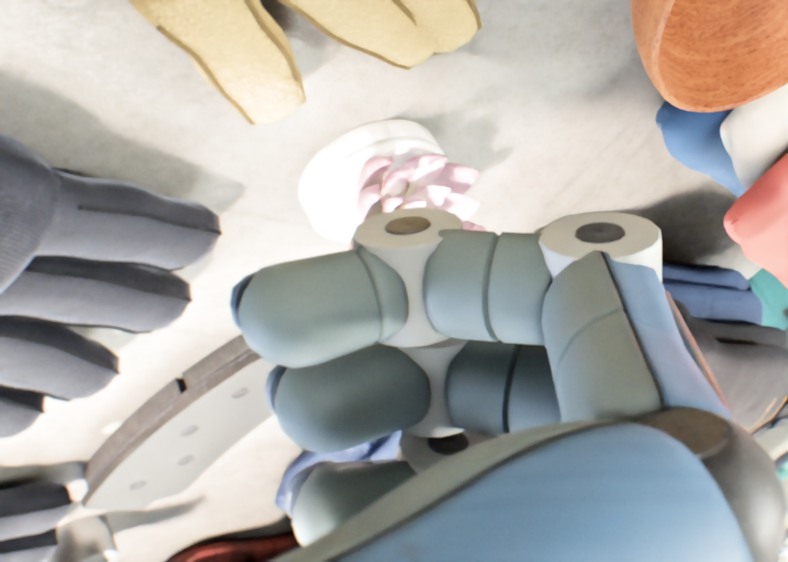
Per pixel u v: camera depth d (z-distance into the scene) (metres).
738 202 0.396
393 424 0.205
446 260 0.187
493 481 0.102
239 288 0.185
